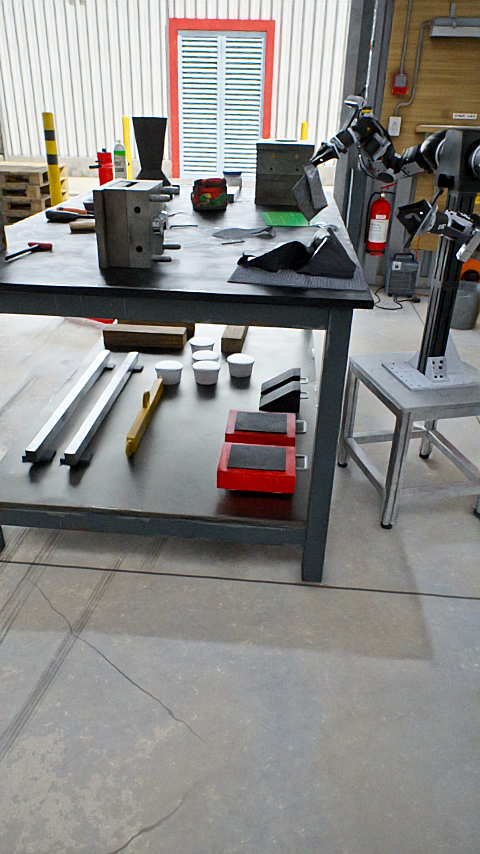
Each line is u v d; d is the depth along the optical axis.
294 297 1.417
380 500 2.261
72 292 1.457
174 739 1.400
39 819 1.238
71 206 2.482
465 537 2.079
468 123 4.294
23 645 1.628
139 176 2.536
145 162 2.505
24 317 4.008
